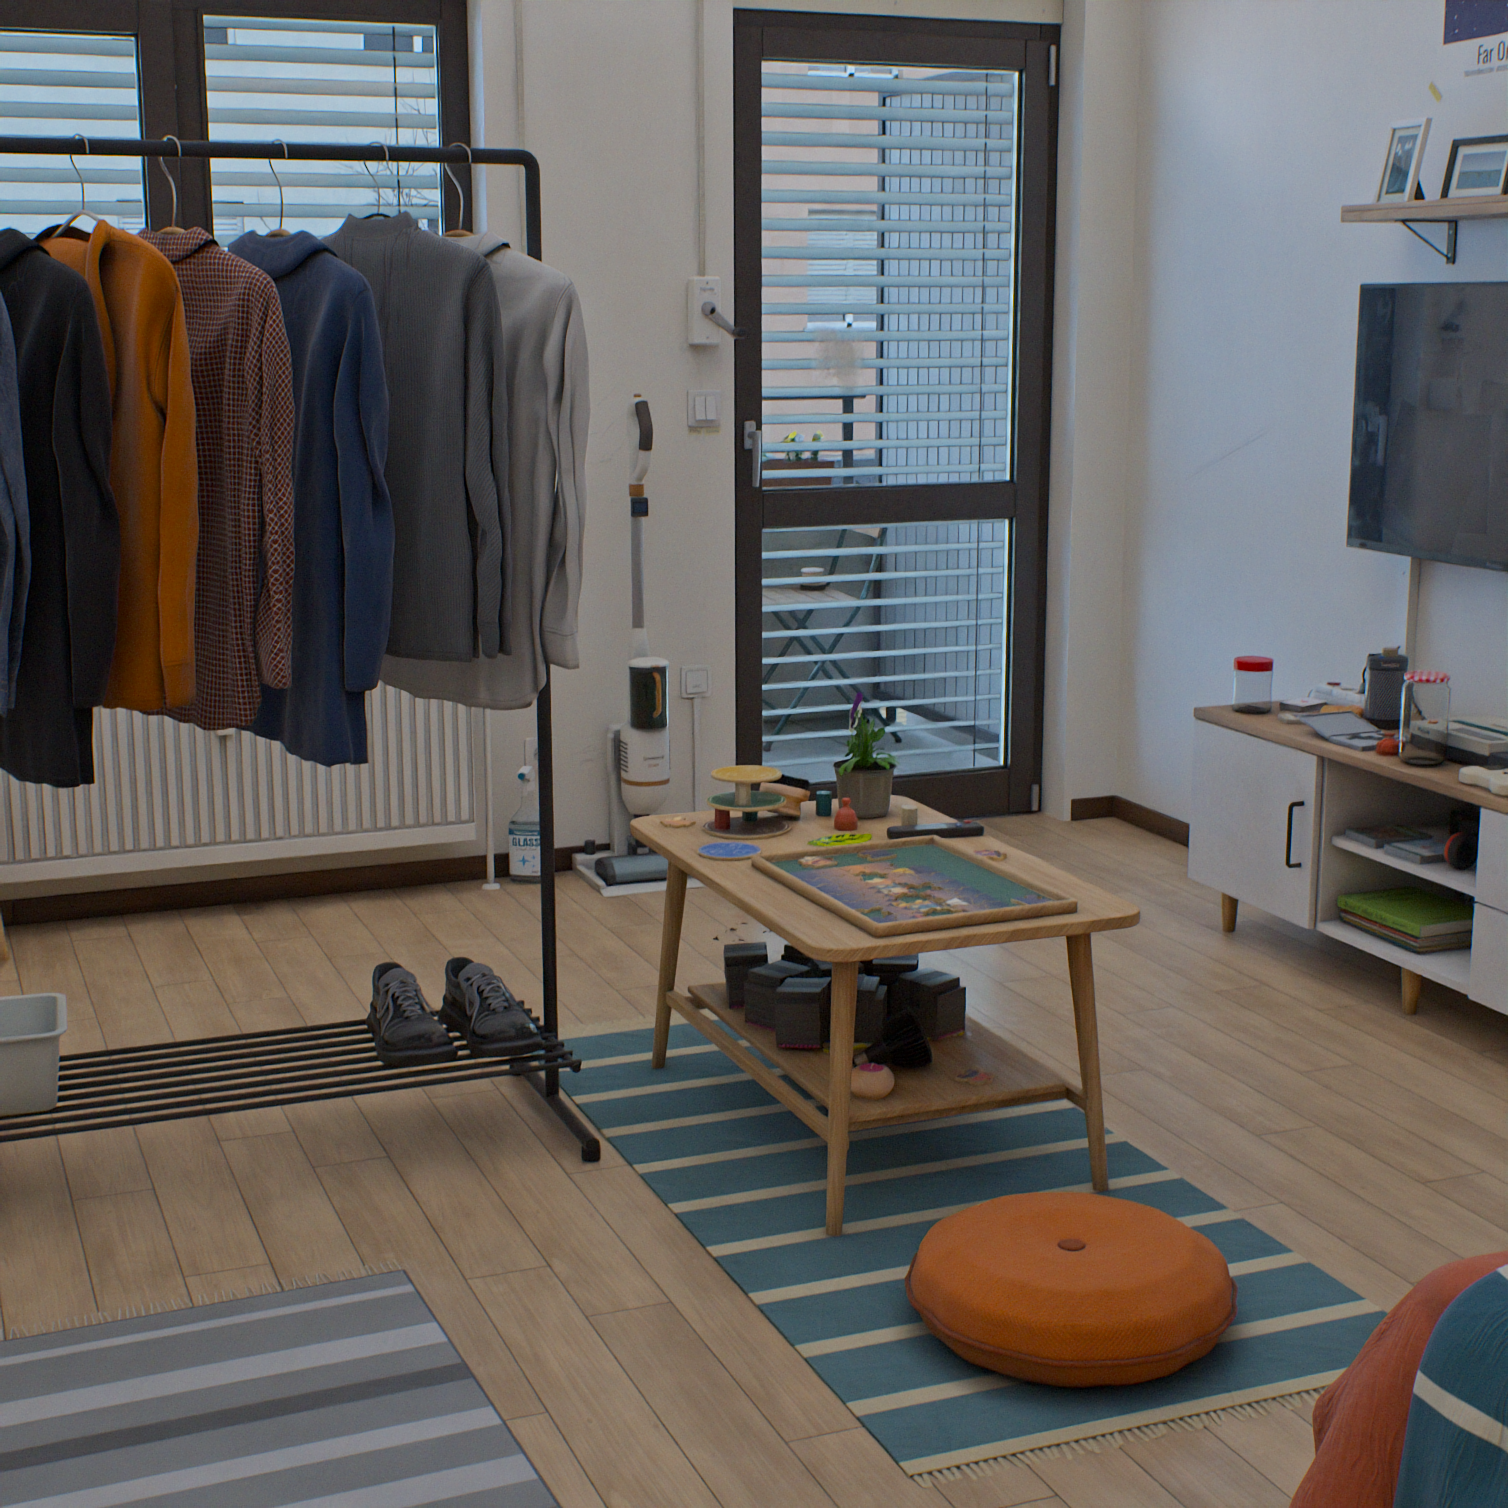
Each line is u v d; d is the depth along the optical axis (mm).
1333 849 4500
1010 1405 2796
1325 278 4977
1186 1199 3437
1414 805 4556
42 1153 3643
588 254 5186
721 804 3838
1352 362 4910
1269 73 5114
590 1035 4210
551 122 5096
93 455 3142
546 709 3660
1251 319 5254
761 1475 2640
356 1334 2989
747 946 3891
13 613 3190
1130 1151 3631
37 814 4835
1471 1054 4111
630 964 4678
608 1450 2698
